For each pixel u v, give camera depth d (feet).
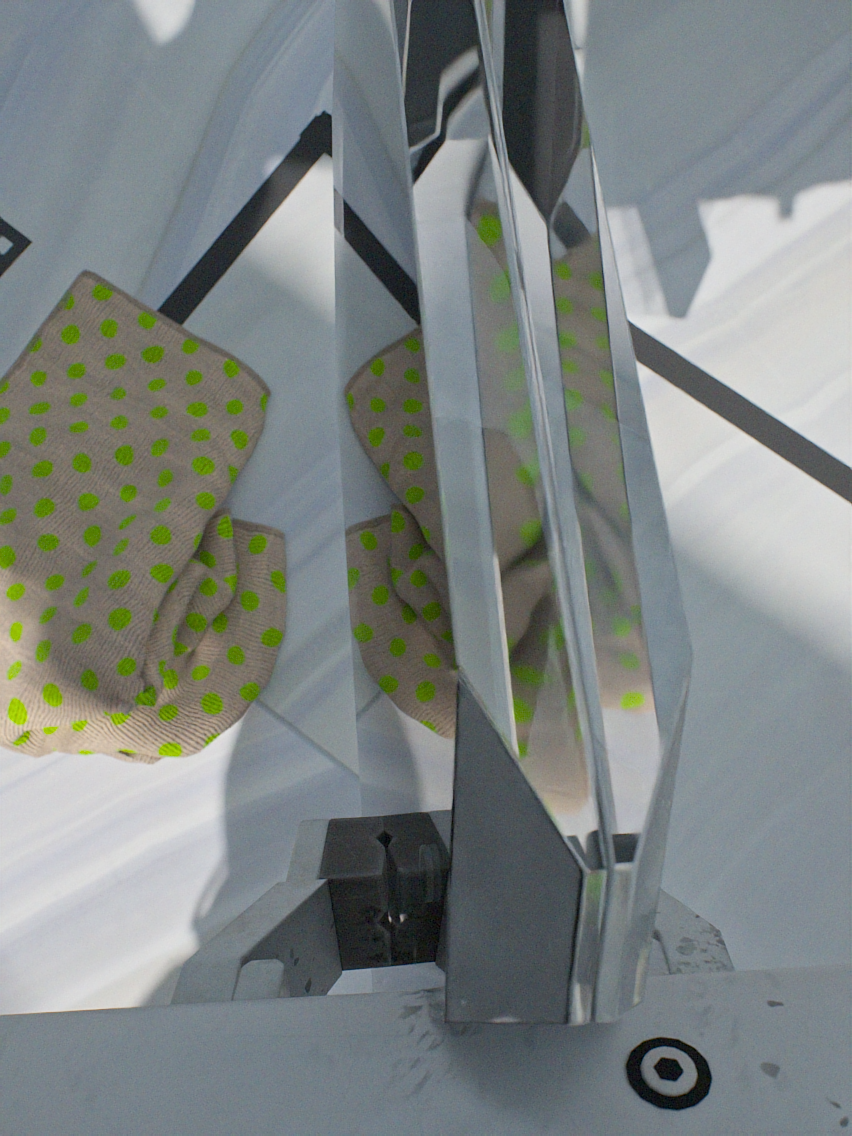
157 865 1.451
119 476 1.492
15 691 1.343
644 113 1.648
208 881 1.445
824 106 1.642
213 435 1.494
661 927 0.412
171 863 1.451
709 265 1.597
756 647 1.485
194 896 1.442
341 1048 0.337
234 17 1.701
